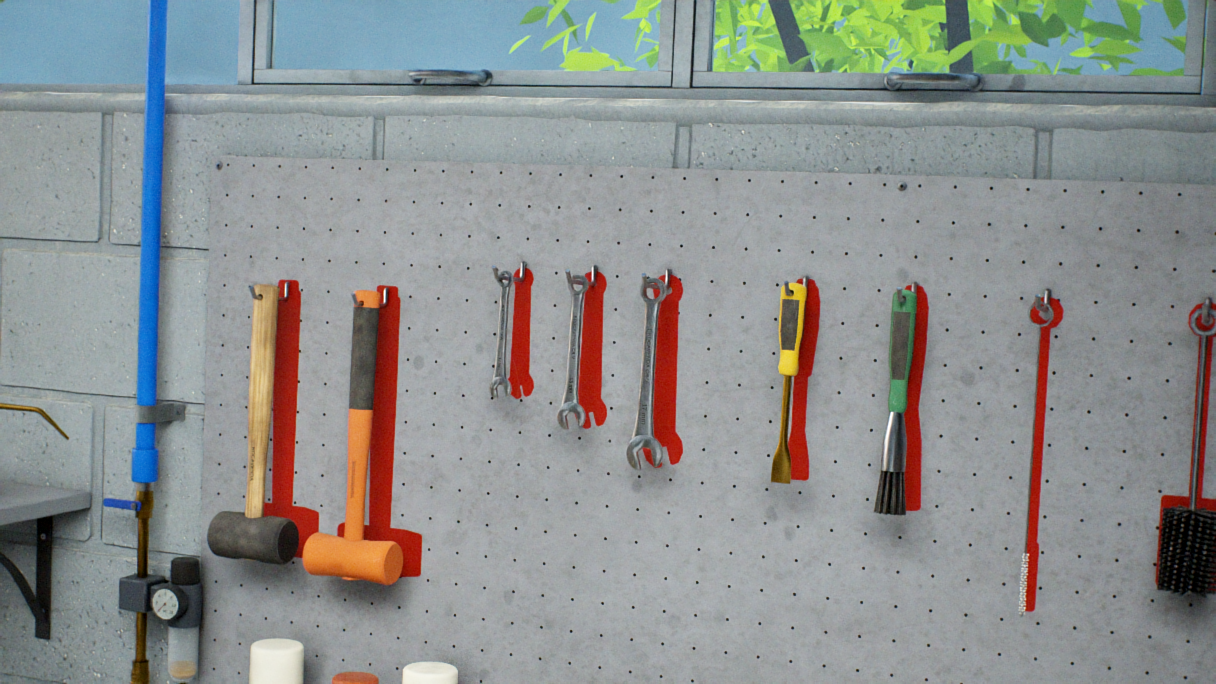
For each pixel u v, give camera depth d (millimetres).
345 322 2081
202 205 2175
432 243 2031
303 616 2123
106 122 2229
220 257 2144
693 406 1918
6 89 2342
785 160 1887
